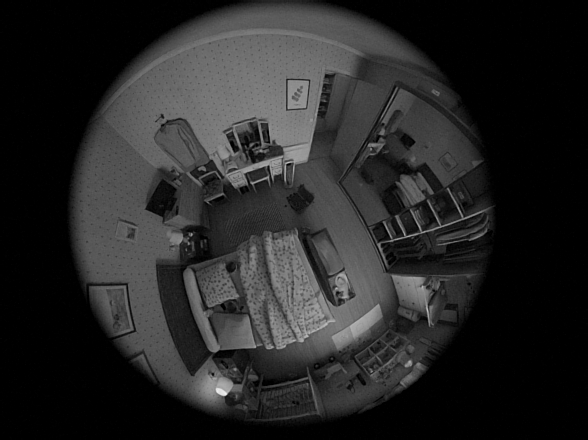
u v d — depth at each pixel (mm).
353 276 1588
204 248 1648
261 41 369
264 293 1097
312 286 1174
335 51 497
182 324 669
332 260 1241
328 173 2504
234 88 805
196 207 1669
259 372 826
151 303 498
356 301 1390
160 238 1005
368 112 1126
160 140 762
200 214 1710
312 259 1514
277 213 2100
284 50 505
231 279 1215
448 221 451
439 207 555
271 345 798
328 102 2431
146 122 538
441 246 663
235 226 2013
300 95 1122
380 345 840
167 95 476
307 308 1037
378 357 599
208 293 1016
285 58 602
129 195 616
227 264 1234
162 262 903
